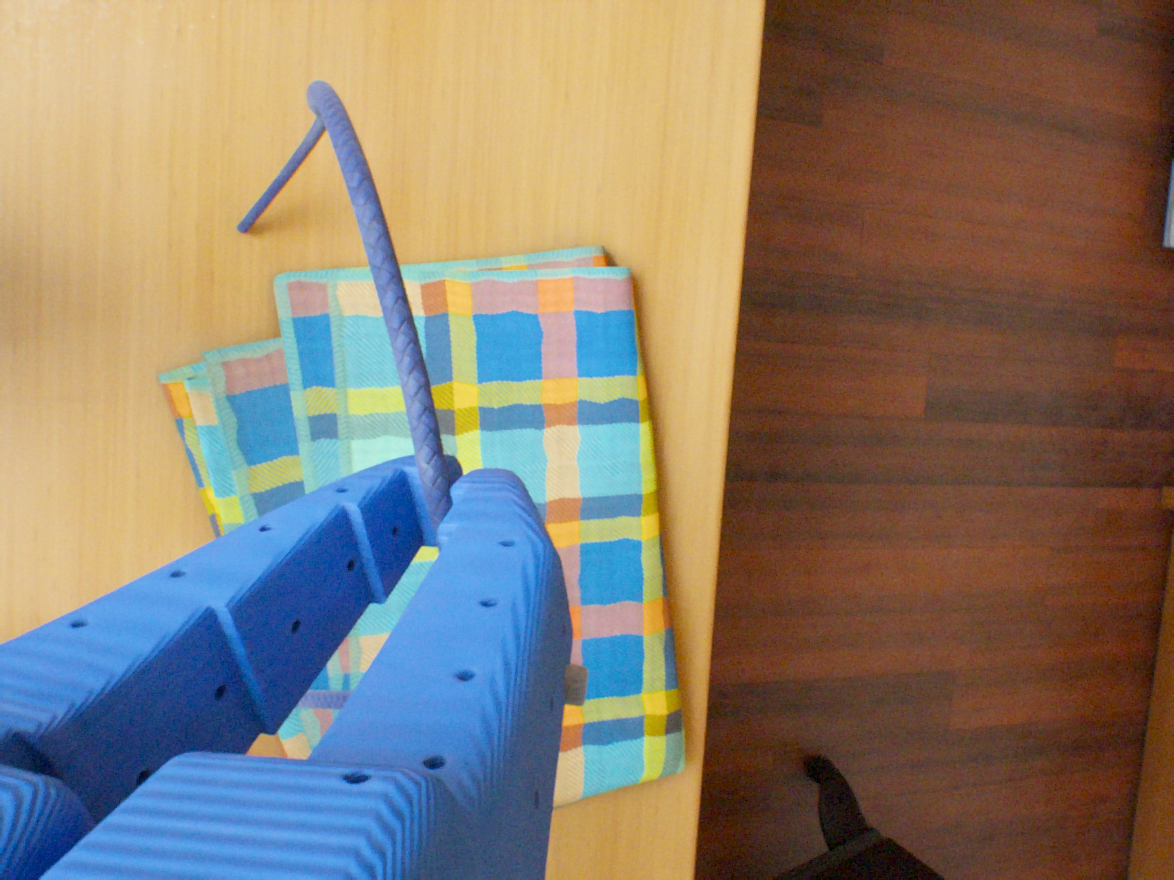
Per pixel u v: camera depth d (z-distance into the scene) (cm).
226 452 28.9
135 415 28.7
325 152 29.8
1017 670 154.8
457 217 31.4
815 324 134.4
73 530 28.5
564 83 32.1
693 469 35.5
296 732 30.6
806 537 137.9
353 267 30.4
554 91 32.1
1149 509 161.2
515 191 32.0
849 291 135.7
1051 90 144.0
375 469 11.4
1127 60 148.6
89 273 27.9
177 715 8.7
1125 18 147.5
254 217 28.5
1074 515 155.3
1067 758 161.1
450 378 31.0
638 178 33.4
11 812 5.2
